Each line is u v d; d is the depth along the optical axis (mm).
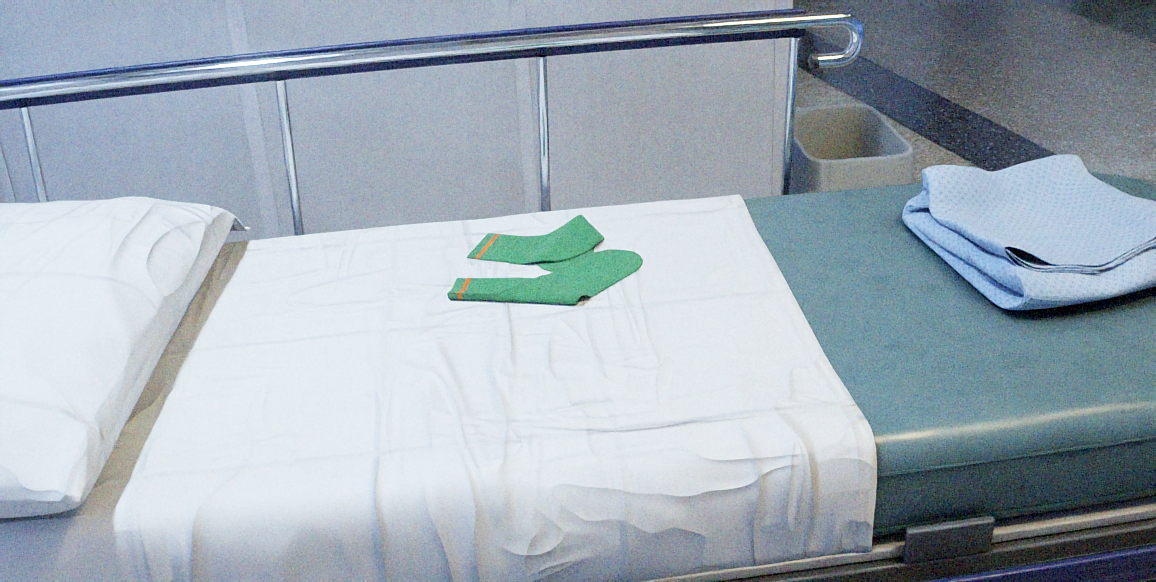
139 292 1321
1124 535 1274
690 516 1190
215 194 2514
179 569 1143
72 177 2453
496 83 2485
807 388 1288
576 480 1176
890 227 1637
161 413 1295
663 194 2652
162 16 2328
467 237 1660
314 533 1148
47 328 1206
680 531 1195
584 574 1204
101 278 1312
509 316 1457
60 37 2317
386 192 2565
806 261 1558
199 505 1144
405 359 1377
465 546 1170
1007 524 1271
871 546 1242
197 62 1637
